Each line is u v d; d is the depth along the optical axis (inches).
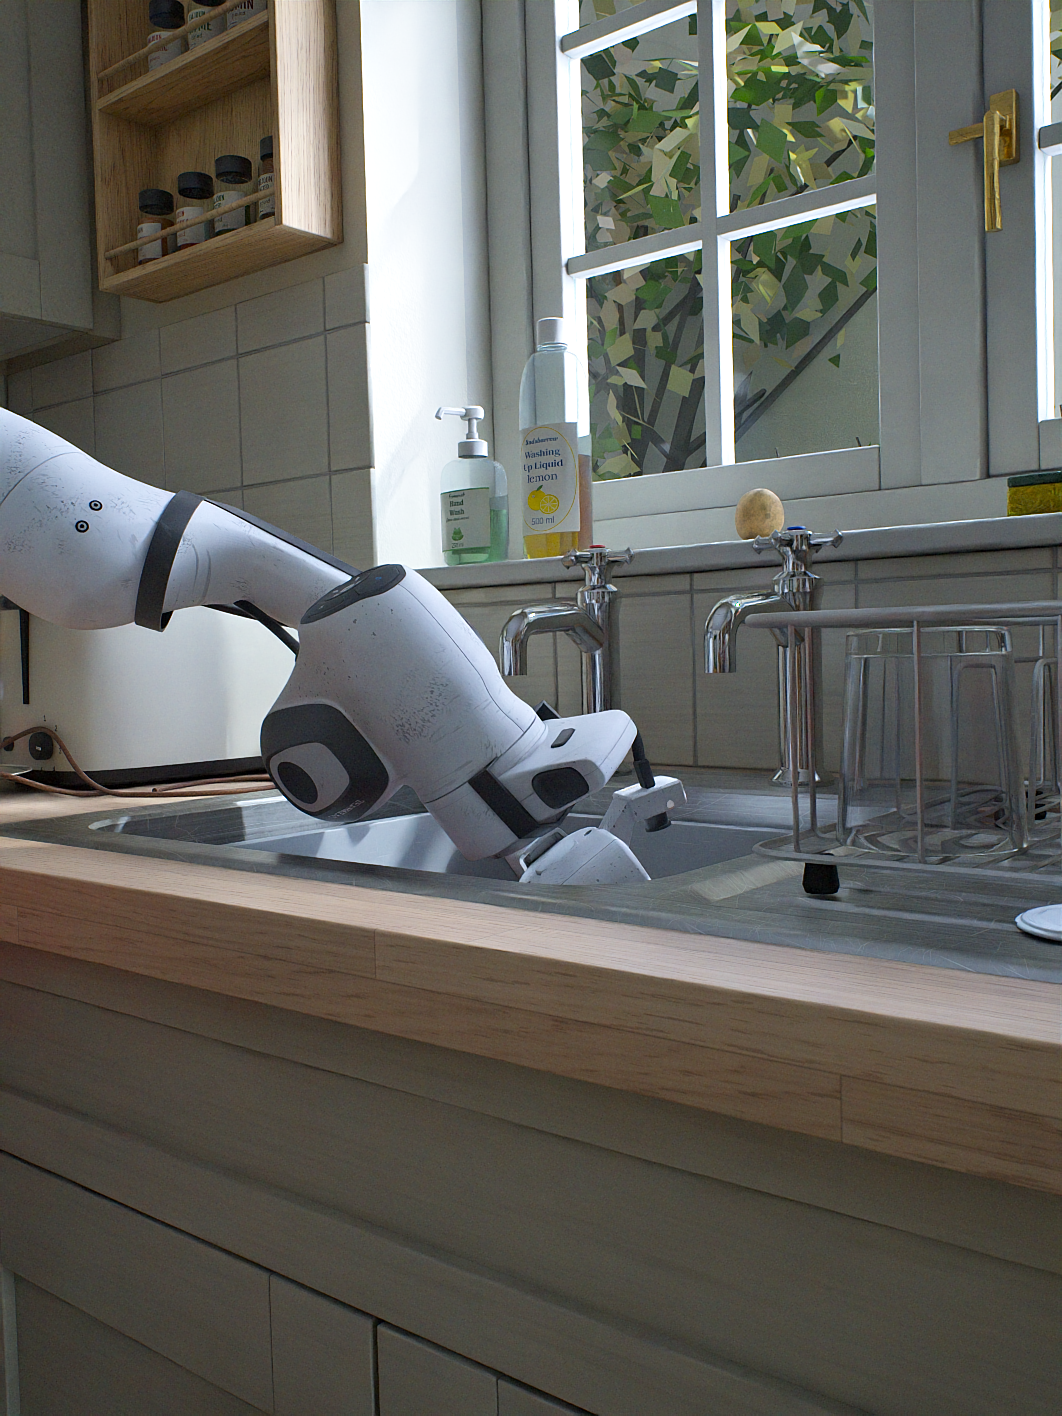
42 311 60.75
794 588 36.02
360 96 53.31
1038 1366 15.12
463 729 29.05
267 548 34.75
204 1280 25.24
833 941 17.17
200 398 60.75
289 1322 23.58
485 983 17.92
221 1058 25.05
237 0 53.00
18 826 32.16
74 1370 29.15
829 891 21.45
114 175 60.36
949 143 44.83
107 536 32.37
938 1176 15.48
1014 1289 15.26
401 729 28.99
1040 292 44.35
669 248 53.90
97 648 41.53
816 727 36.33
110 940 23.93
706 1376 17.76
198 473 61.12
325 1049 22.58
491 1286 20.29
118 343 64.83
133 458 64.47
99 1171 27.50
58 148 61.35
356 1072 22.09
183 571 34.08
